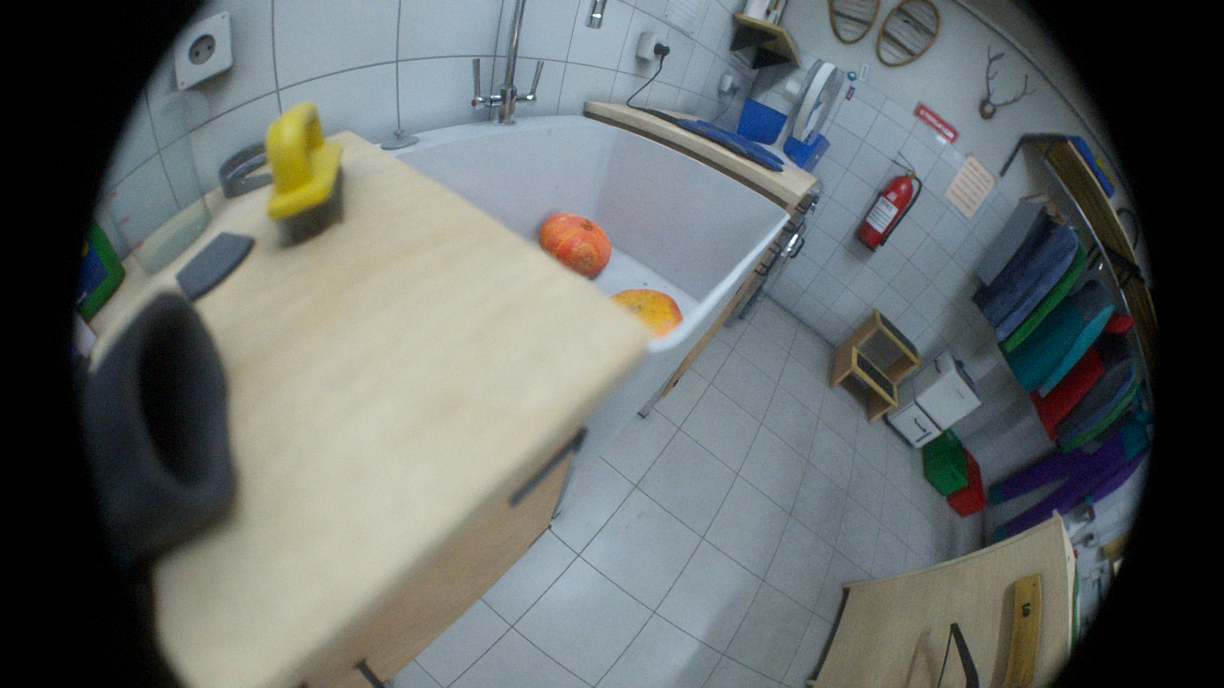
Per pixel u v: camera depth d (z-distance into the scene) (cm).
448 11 25.9
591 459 44.3
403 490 8.0
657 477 102.8
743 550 91.3
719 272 68.6
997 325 69.7
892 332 133.5
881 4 49.5
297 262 12.0
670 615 74.1
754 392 138.3
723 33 75.8
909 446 144.7
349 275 12.5
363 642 11.0
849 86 92.6
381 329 11.2
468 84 40.4
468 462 9.2
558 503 70.9
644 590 78.1
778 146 81.9
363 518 6.9
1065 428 40.5
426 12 23.6
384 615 11.7
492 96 41.6
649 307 51.1
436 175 40.1
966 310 106.7
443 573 16.9
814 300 176.8
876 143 102.0
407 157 34.0
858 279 150.0
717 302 28.0
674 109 94.7
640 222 74.1
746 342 159.3
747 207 56.7
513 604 67.5
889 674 36.4
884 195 107.7
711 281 71.1
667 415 119.5
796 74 105.8
